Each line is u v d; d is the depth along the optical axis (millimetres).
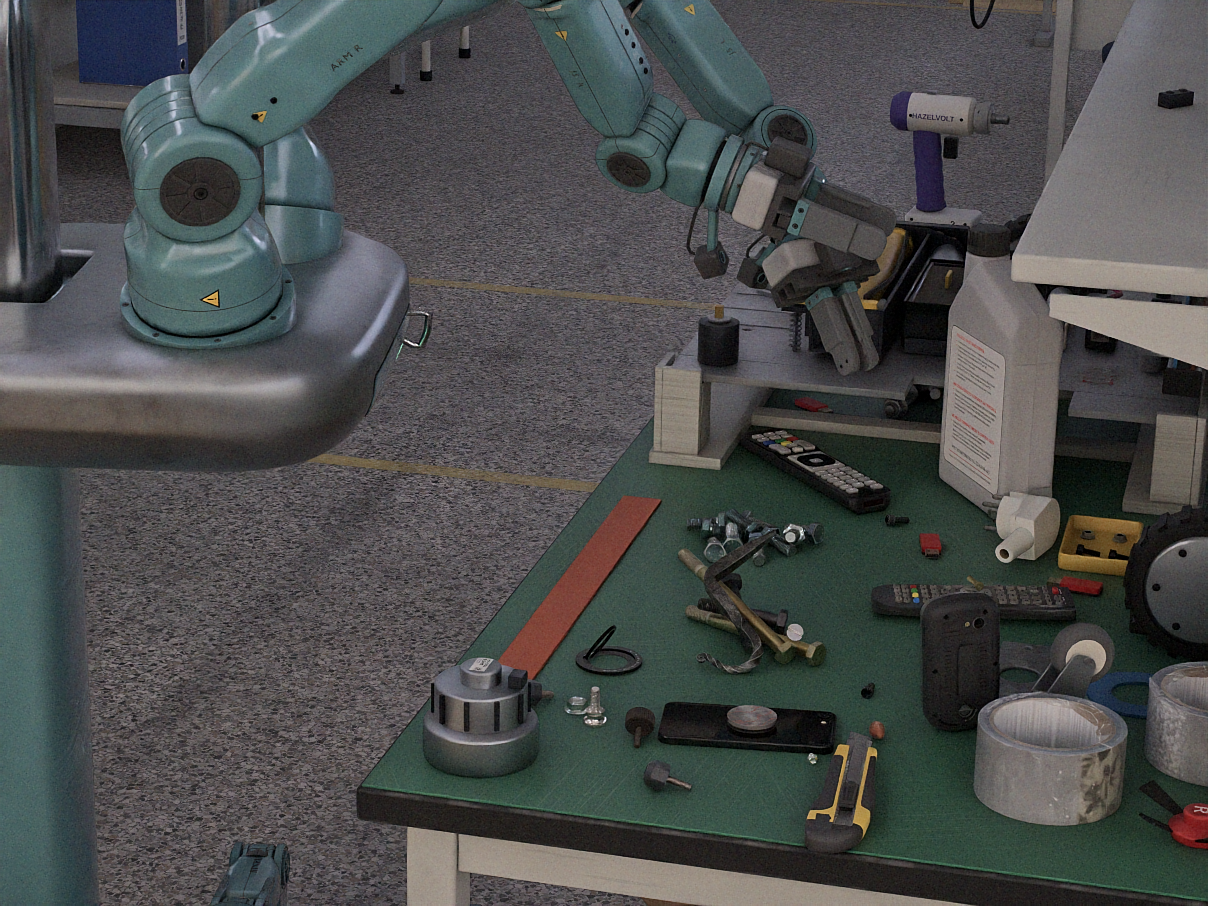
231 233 2290
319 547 4658
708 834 1977
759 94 2591
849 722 2160
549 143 7683
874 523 2589
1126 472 2740
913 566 2484
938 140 3515
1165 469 2611
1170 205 1970
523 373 5620
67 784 2650
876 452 2787
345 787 3783
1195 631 2273
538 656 2268
